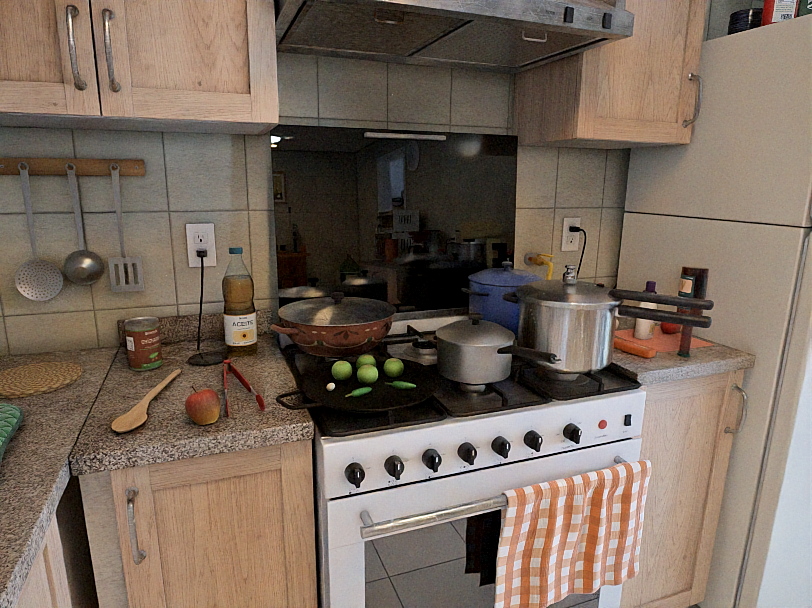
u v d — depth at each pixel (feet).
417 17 3.553
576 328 3.792
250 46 3.516
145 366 4.004
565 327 3.806
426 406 3.654
